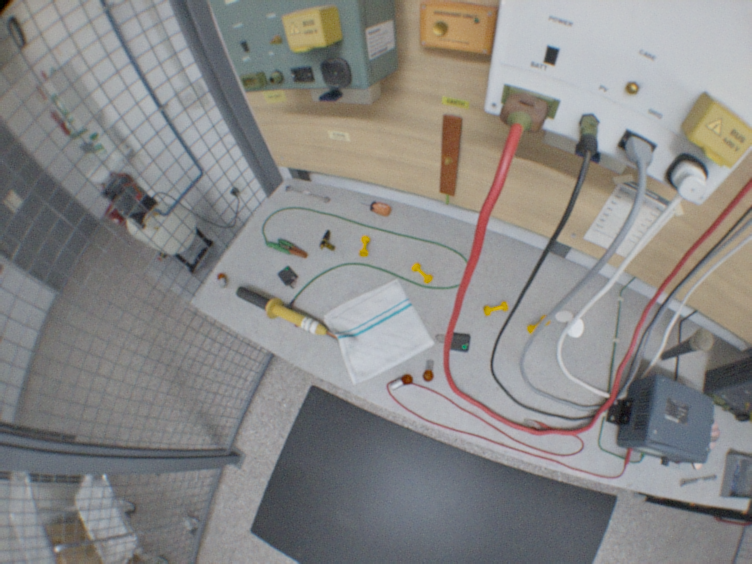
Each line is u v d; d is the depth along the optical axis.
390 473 1.183
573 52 0.170
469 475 1.188
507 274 0.645
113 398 1.190
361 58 0.251
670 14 0.090
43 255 1.126
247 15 0.185
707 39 0.089
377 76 0.296
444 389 0.547
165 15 0.237
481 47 0.272
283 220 0.698
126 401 1.196
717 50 0.091
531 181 0.496
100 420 1.116
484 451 1.233
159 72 0.428
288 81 0.297
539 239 0.731
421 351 0.569
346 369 0.556
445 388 0.548
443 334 0.586
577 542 1.051
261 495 1.103
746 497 0.420
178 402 1.236
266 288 0.620
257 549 0.991
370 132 0.515
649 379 0.471
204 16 0.266
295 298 0.585
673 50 0.118
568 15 0.138
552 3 0.133
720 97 0.126
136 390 1.232
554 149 0.411
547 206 0.535
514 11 0.153
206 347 1.367
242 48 0.238
